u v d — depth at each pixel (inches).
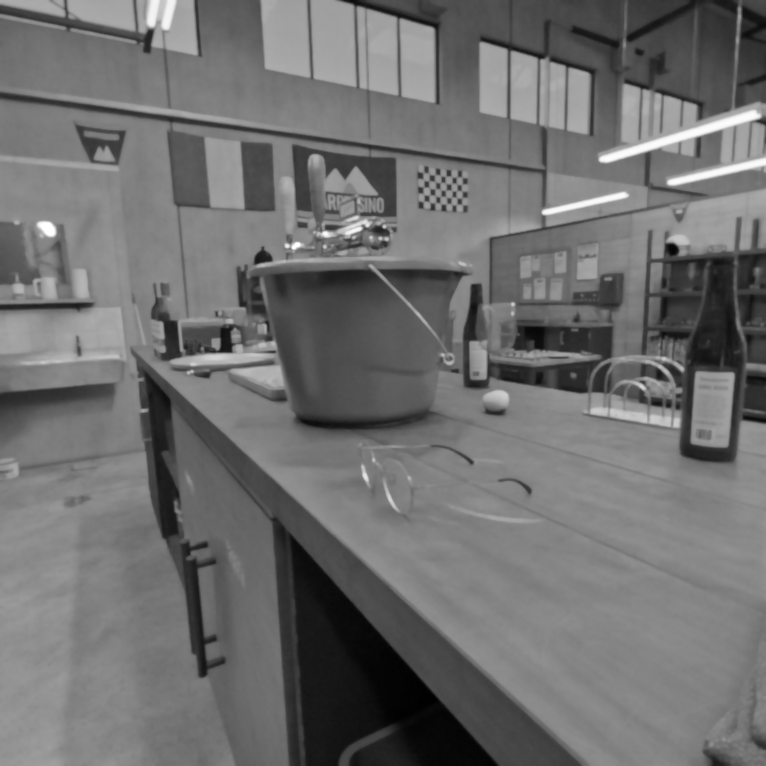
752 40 413.68
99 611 80.32
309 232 52.87
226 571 40.76
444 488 19.85
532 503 18.12
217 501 40.98
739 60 420.68
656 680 9.53
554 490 19.31
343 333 27.72
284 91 243.83
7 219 147.18
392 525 16.64
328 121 256.30
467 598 12.39
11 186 146.65
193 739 55.74
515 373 285.22
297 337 28.83
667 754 7.96
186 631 74.75
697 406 22.10
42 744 55.49
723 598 12.14
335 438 27.88
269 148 243.19
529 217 329.56
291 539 26.21
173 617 78.27
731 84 419.32
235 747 46.62
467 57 291.41
